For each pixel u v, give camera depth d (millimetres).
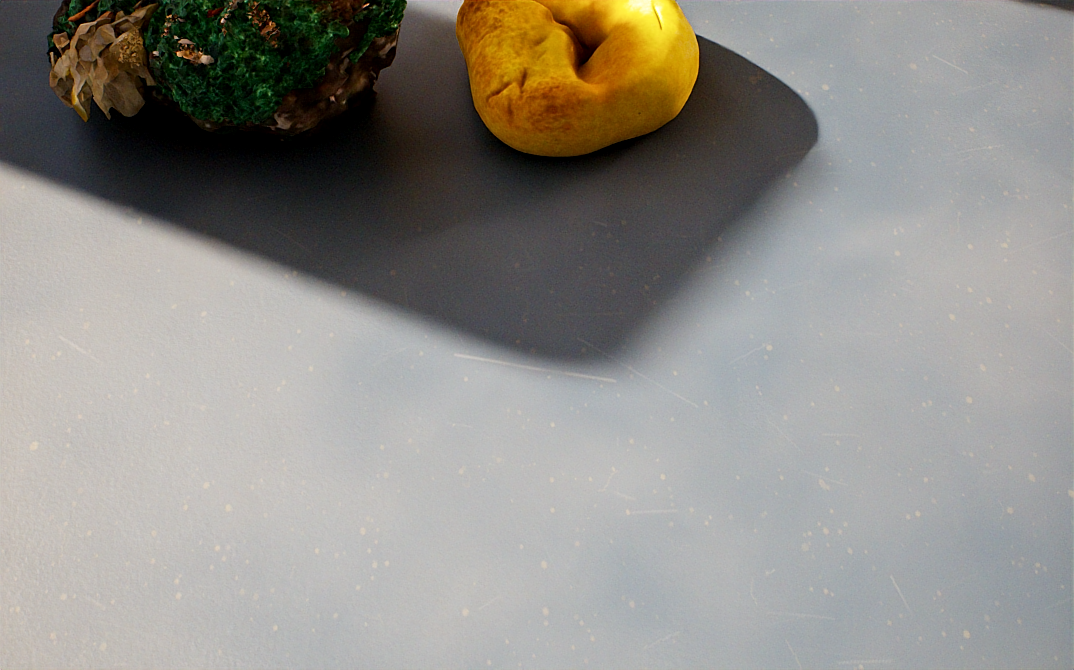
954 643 181
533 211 232
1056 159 238
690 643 182
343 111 241
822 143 241
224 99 222
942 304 218
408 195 235
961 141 241
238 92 220
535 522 194
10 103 253
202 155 243
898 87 250
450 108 249
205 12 215
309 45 219
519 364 212
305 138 244
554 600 186
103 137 247
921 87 250
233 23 213
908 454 200
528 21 236
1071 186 234
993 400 205
